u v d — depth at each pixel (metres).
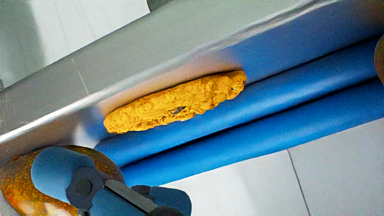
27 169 0.372
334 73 0.385
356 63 0.377
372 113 0.371
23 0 0.956
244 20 0.217
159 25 0.237
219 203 0.794
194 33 0.229
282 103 0.409
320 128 0.391
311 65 0.398
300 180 0.730
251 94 0.418
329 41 0.321
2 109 0.291
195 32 0.229
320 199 0.718
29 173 0.370
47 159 0.173
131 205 0.160
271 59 0.317
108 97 0.259
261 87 0.415
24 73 0.969
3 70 0.996
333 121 0.385
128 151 0.477
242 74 0.314
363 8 0.239
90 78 0.259
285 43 0.270
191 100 0.295
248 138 0.421
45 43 0.937
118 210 0.160
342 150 0.698
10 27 0.978
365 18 0.273
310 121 0.392
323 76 0.389
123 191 0.163
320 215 0.720
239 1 0.218
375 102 0.367
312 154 0.719
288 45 0.281
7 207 0.738
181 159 0.455
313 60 0.405
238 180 0.776
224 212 0.791
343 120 0.381
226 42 0.224
